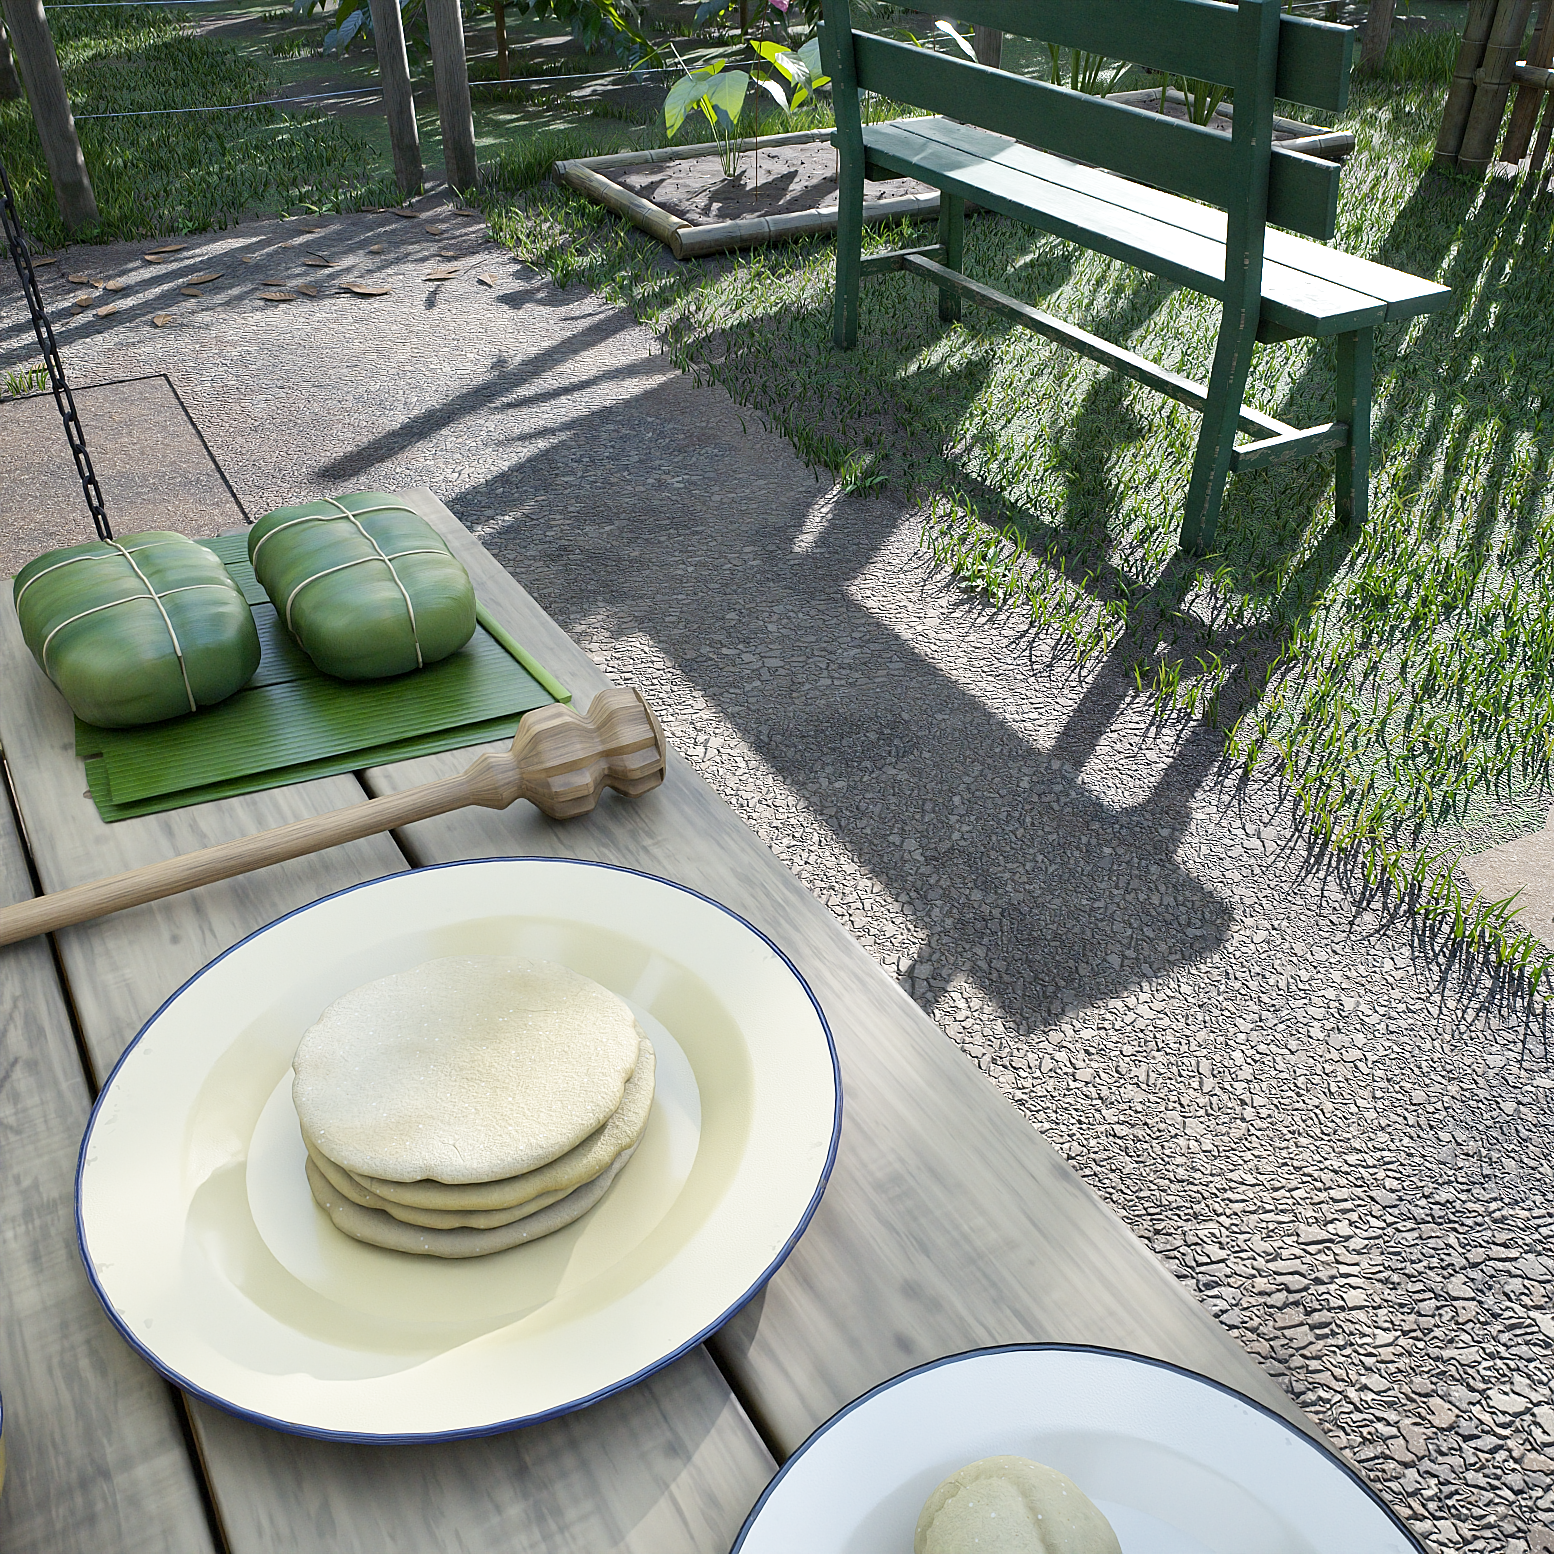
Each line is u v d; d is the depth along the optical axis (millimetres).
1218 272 2427
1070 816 1950
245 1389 418
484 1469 420
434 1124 471
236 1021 543
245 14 7580
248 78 6161
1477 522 2685
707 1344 465
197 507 2739
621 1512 410
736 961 567
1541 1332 1320
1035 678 2236
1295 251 2526
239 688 737
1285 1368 1290
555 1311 452
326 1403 415
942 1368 427
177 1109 508
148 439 3004
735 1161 493
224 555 878
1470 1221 1418
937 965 1713
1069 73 6259
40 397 3194
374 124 5431
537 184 4644
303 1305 454
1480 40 4618
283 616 751
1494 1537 1169
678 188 4405
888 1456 408
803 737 2104
